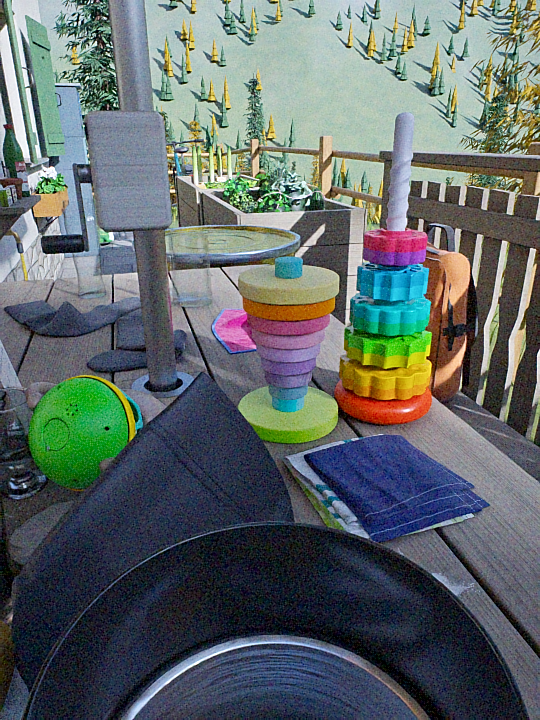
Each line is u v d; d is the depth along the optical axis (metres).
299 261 0.608
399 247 0.606
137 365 0.850
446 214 1.835
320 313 0.599
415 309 0.630
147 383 0.809
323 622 0.186
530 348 1.572
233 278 1.393
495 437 1.222
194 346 0.941
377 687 0.177
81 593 0.309
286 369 0.635
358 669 0.180
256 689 0.197
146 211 0.670
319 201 2.513
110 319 1.059
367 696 0.182
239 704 0.198
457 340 1.284
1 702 0.322
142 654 0.169
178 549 0.166
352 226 2.454
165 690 0.175
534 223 1.448
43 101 4.287
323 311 0.601
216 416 0.365
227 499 0.366
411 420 0.672
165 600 0.169
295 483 0.568
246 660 0.190
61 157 4.931
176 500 0.343
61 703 0.134
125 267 4.860
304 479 0.559
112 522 0.319
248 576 0.181
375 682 0.177
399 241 0.604
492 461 0.603
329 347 0.933
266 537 0.175
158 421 0.340
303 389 0.665
